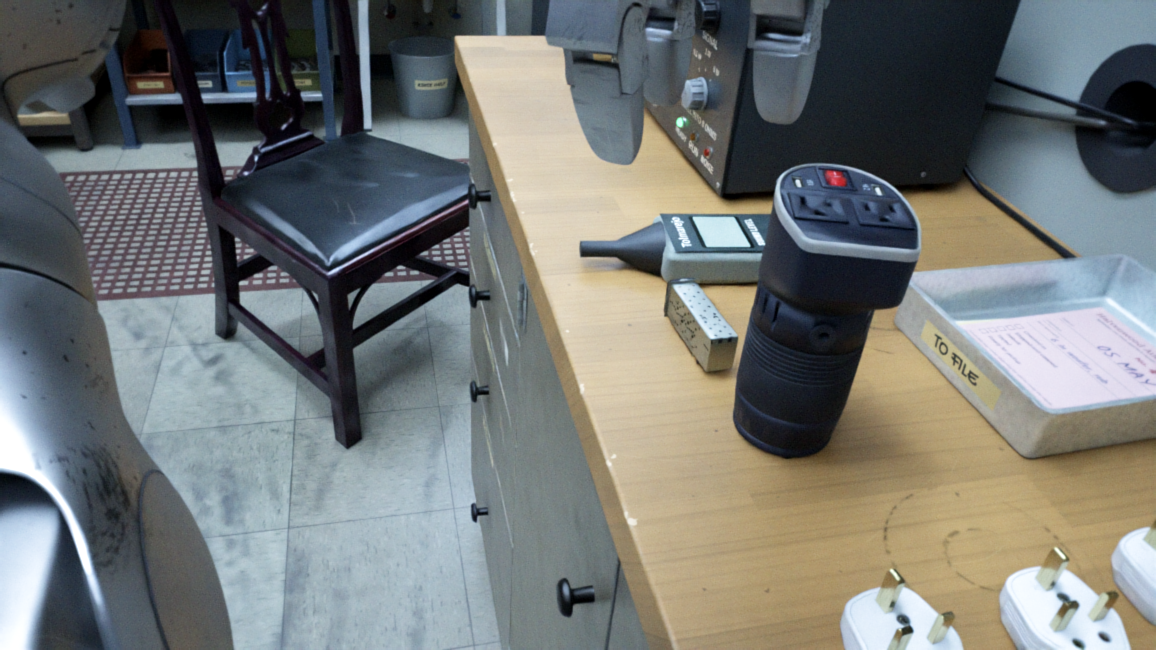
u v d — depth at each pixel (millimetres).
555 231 704
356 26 3419
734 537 445
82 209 2483
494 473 1198
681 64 377
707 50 757
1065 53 741
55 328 171
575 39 275
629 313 612
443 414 1858
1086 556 450
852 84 726
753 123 725
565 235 700
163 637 149
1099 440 518
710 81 756
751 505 465
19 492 153
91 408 168
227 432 1765
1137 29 668
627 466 483
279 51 1756
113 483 155
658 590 414
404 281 2285
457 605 1457
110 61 2685
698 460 491
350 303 2183
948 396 557
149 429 1756
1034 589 401
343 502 1630
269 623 1402
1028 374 565
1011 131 812
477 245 1194
